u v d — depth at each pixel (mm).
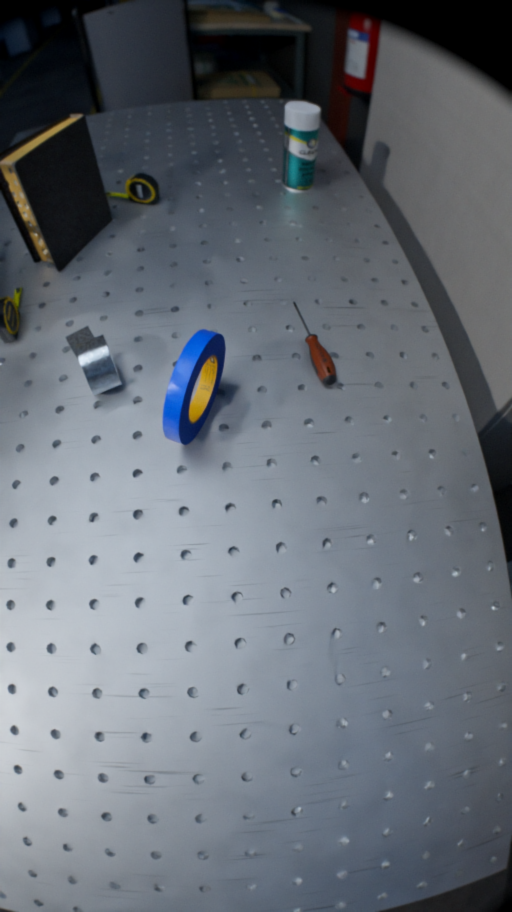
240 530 511
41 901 380
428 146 593
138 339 617
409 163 688
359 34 788
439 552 482
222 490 528
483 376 672
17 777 432
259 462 535
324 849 381
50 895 374
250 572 495
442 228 667
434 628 455
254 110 863
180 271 649
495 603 462
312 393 561
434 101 498
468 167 508
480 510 493
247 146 785
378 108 701
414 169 680
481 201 516
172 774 428
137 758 436
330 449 534
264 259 647
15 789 427
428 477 513
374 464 524
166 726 446
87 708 458
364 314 599
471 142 466
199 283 637
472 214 556
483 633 445
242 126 826
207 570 499
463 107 434
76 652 479
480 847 350
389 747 416
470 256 609
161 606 490
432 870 350
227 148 784
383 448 530
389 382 559
